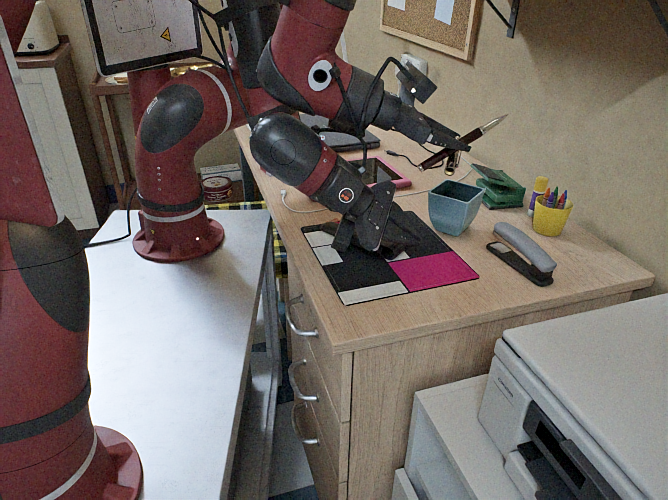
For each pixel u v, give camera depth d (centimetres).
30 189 36.4
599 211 99.6
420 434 83.8
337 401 82.4
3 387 44.6
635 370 58.8
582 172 102.3
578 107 100.7
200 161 281.0
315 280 84.5
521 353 61.8
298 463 137.1
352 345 72.1
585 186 102.1
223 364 80.2
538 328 65.2
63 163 217.3
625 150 91.5
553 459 58.1
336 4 59.2
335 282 83.7
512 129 122.0
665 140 83.6
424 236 97.7
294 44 62.8
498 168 129.9
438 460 89.3
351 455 88.4
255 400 137.0
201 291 97.3
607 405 54.2
